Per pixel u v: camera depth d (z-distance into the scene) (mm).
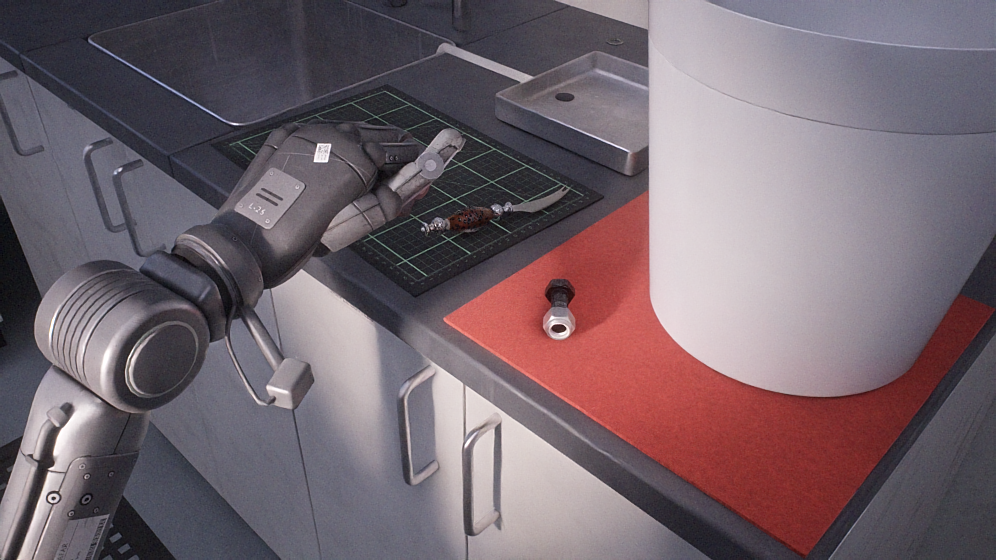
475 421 735
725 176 515
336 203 556
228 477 1409
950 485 1183
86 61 1100
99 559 1517
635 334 660
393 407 840
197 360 508
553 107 986
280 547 1365
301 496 1173
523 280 716
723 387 613
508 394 621
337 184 556
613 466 566
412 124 954
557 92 1020
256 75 1391
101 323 462
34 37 1167
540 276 721
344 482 1029
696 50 488
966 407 822
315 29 1386
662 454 561
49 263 1679
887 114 440
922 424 602
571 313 653
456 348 651
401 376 799
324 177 556
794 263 523
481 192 835
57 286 484
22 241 1773
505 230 780
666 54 521
